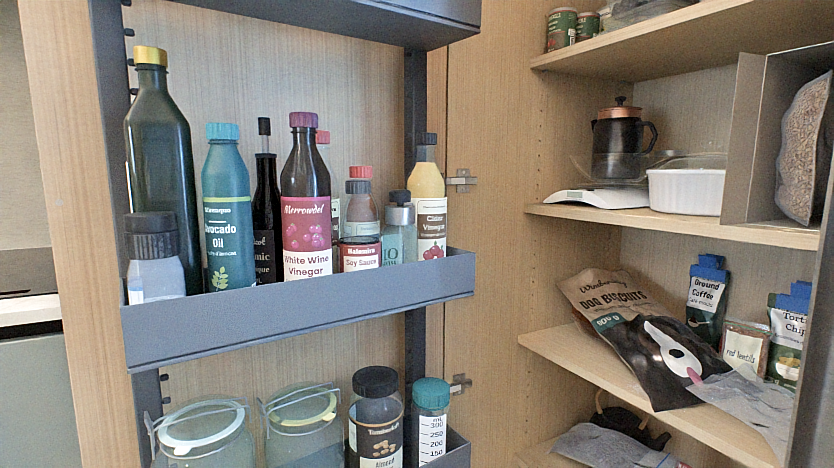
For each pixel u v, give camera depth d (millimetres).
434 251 639
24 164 1068
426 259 638
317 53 642
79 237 507
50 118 478
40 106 472
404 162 725
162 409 535
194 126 561
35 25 461
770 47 727
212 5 493
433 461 647
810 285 695
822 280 341
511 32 845
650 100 997
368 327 761
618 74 934
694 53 764
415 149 703
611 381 759
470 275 640
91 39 489
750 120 560
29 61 462
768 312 736
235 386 637
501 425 989
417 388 683
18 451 638
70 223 500
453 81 800
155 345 409
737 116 549
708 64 845
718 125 872
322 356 715
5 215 1065
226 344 447
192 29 545
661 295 1008
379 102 714
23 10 454
